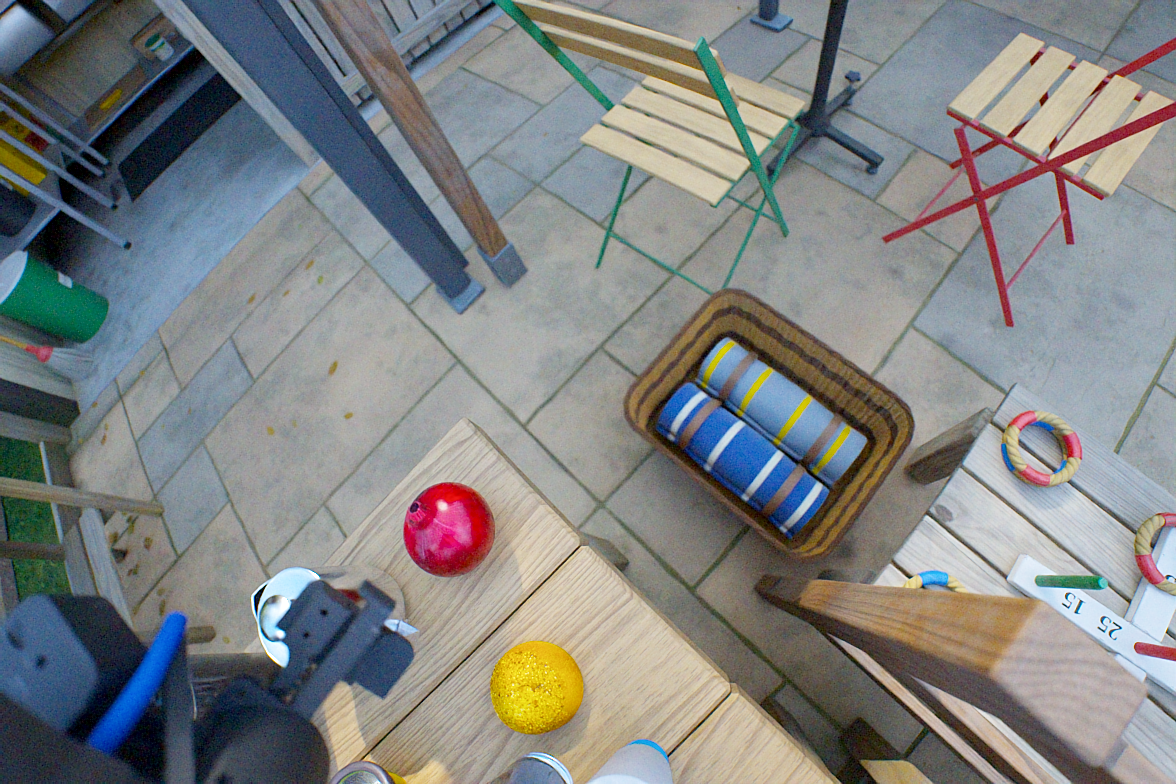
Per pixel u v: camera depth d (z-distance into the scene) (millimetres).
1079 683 163
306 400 1529
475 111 1851
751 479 1032
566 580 399
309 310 1667
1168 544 561
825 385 1080
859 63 1548
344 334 1587
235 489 1475
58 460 1679
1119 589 577
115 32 2533
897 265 1260
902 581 655
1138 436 970
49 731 89
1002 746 345
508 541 421
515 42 1984
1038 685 167
